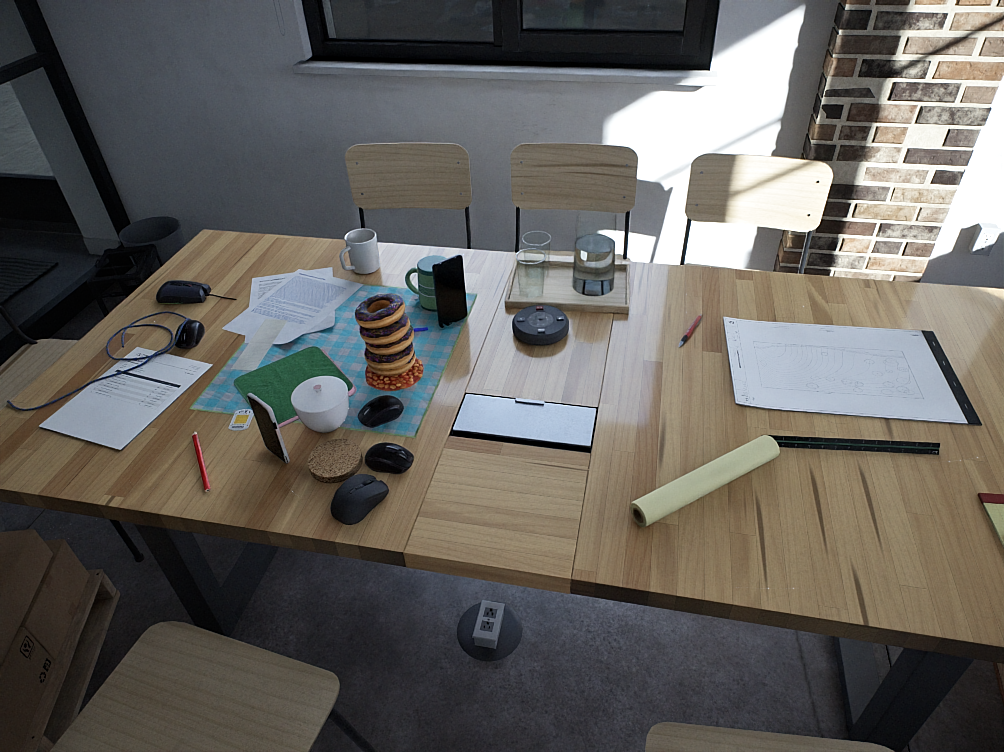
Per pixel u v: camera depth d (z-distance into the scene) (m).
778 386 1.433
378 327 1.385
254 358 1.572
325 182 2.972
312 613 1.902
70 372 1.558
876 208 2.463
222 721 1.234
